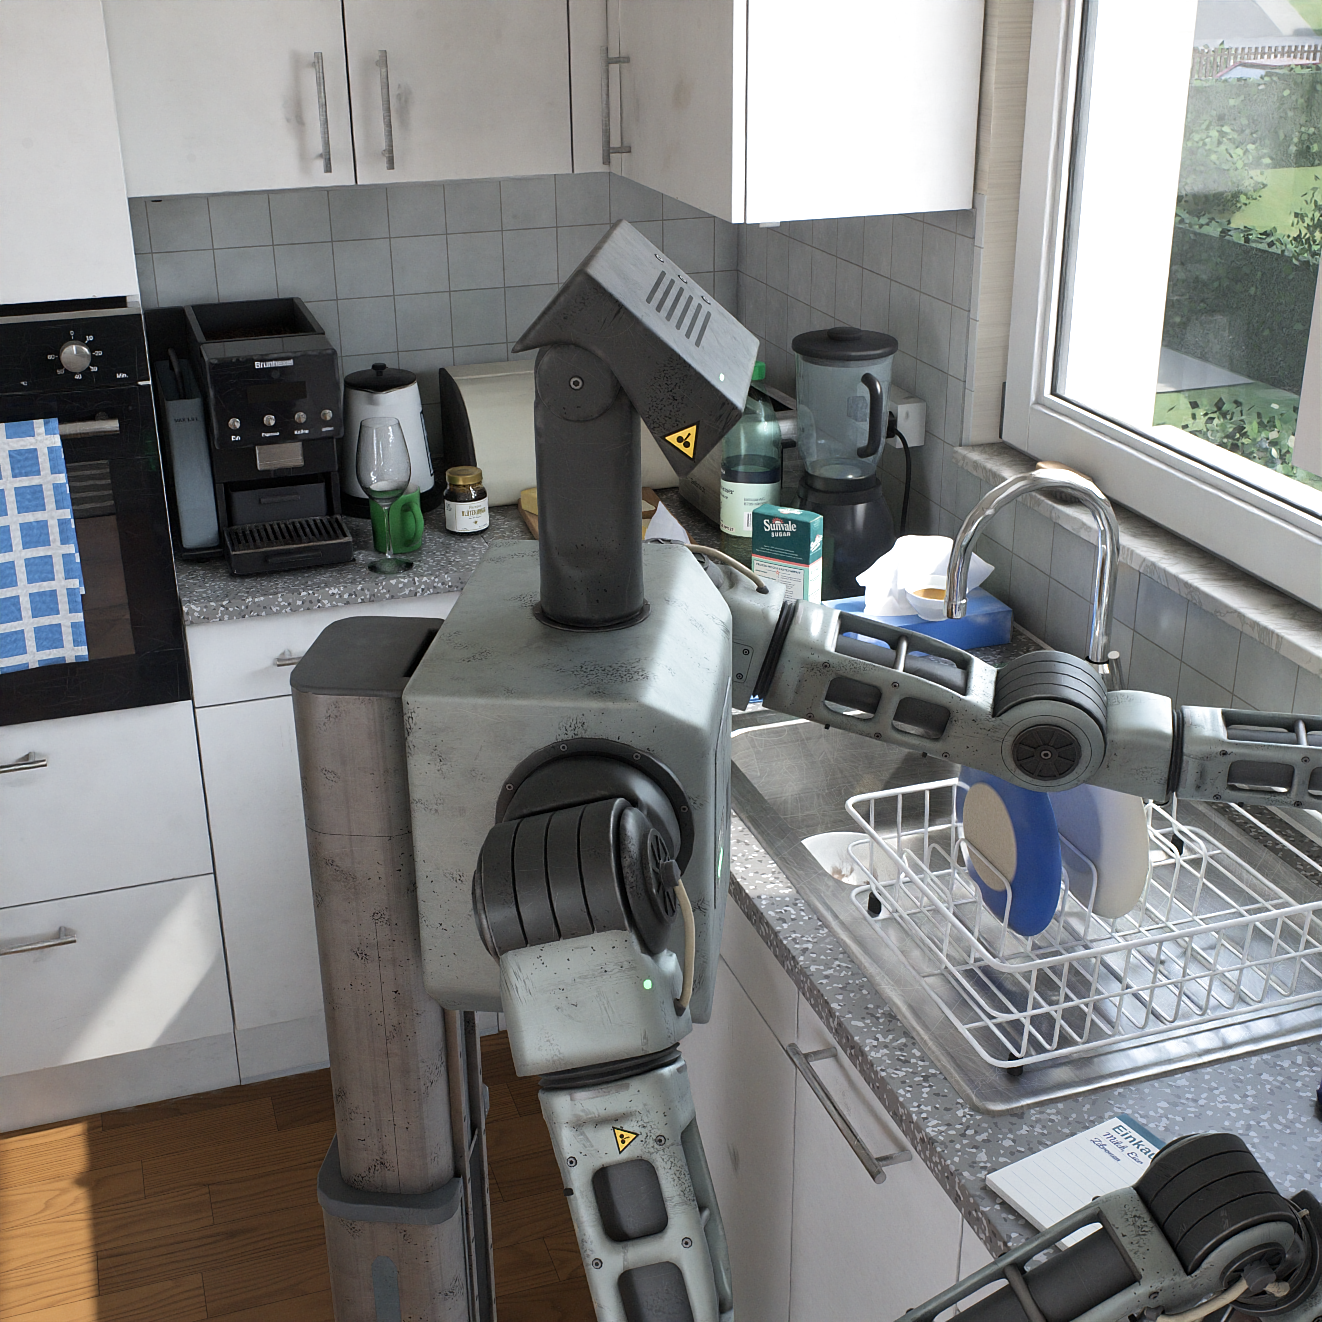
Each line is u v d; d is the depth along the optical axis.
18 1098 2.820
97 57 2.223
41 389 2.333
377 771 1.185
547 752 1.074
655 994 0.969
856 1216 1.671
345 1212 1.324
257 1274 2.534
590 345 1.021
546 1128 2.833
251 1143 2.805
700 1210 1.015
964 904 1.742
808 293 2.931
